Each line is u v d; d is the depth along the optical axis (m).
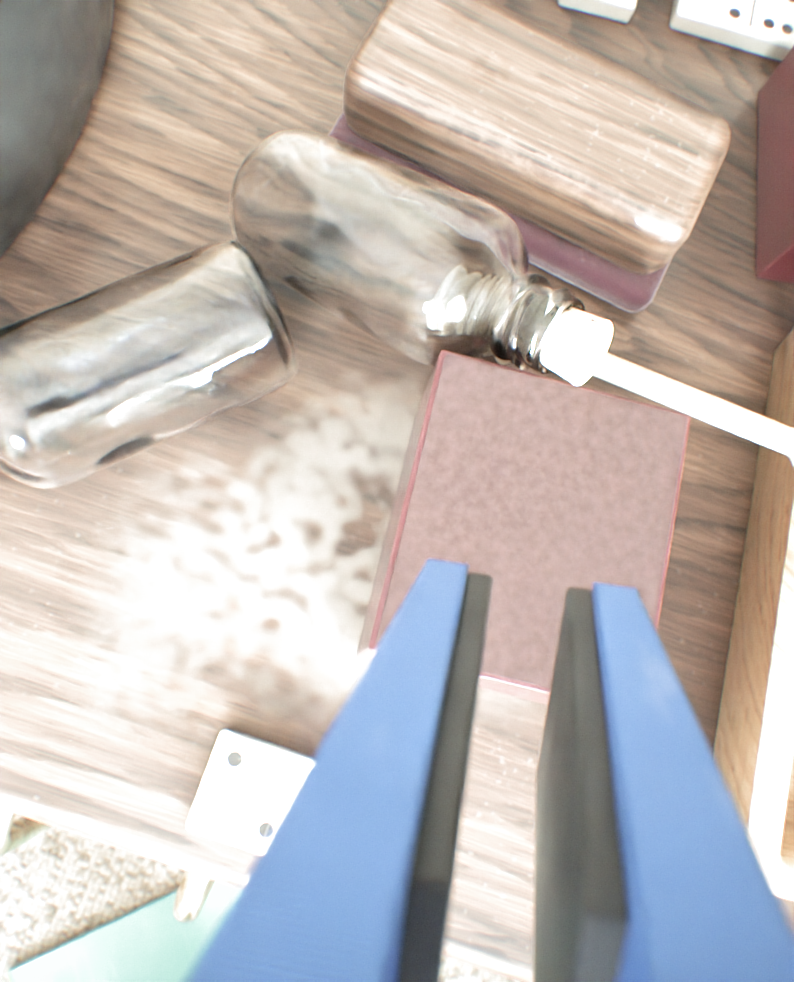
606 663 0.054
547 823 0.057
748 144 0.274
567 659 0.059
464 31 0.225
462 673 0.054
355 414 0.238
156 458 0.231
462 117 0.220
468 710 0.050
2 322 0.235
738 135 0.275
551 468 0.184
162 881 0.929
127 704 0.215
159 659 0.219
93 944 0.897
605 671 0.054
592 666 0.056
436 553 0.177
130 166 0.250
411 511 0.178
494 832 0.217
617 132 0.223
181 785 0.212
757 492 0.240
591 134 0.222
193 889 0.280
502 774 0.221
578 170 0.220
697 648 0.234
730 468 0.247
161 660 0.219
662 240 0.223
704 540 0.241
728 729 0.219
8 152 0.217
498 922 0.212
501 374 0.188
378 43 0.222
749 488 0.247
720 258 0.263
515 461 0.183
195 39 0.262
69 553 0.222
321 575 0.227
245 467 0.233
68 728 0.213
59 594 0.220
